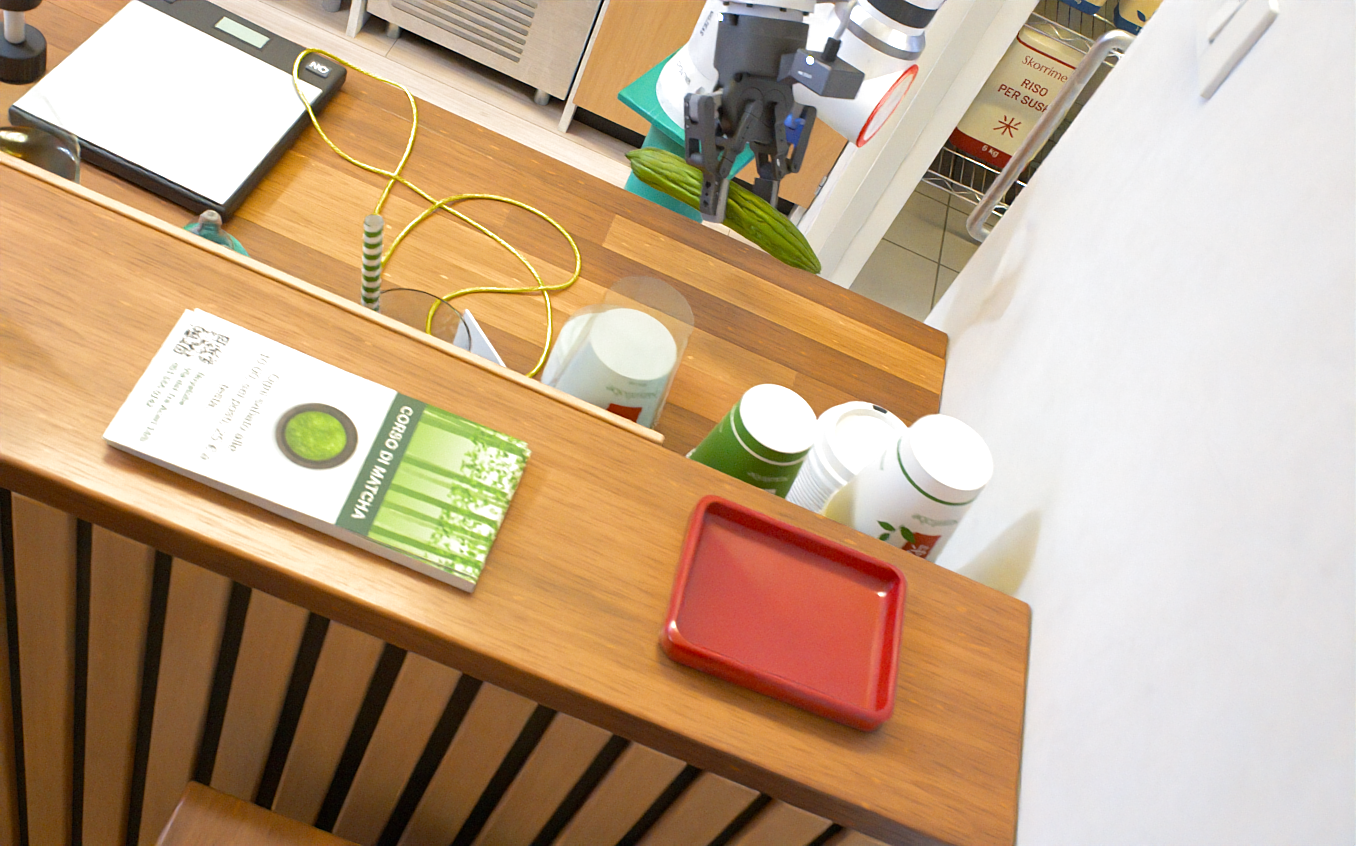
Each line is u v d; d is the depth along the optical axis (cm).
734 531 82.5
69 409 72.9
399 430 77.9
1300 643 59.8
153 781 96.2
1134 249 97.3
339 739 84.2
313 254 111.9
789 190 264.7
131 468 72.1
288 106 117.8
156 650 84.4
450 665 74.2
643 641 76.4
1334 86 78.5
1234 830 58.8
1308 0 86.8
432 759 86.2
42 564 77.1
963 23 218.2
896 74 154.6
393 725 81.1
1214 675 65.2
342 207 116.2
